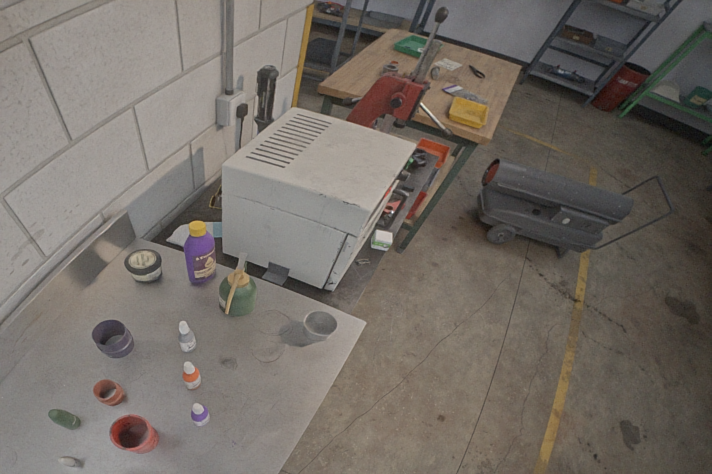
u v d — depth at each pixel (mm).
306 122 696
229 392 750
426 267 1934
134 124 661
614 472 1555
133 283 835
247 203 721
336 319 757
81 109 534
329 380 761
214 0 580
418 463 1576
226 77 767
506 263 1972
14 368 765
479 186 2214
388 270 1916
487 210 1875
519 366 1740
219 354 777
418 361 1736
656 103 2626
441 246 1994
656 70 2390
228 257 958
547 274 1958
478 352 1761
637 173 2410
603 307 1891
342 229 677
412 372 1717
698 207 2303
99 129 598
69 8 394
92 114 560
